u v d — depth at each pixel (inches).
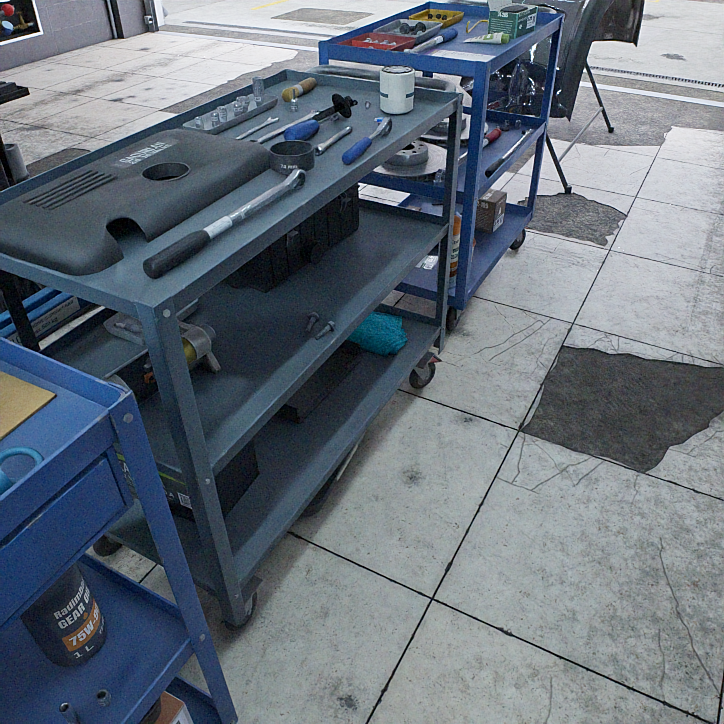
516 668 50.83
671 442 70.45
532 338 85.45
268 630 53.60
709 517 62.18
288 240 56.11
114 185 40.52
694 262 101.07
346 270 59.38
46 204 38.14
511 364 81.18
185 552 50.42
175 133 48.11
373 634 53.27
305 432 60.83
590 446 70.13
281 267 56.61
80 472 23.92
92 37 225.78
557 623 53.81
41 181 44.01
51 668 34.30
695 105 166.18
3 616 22.07
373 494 65.01
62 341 49.82
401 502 64.18
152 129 51.47
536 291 94.51
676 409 74.61
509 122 94.97
